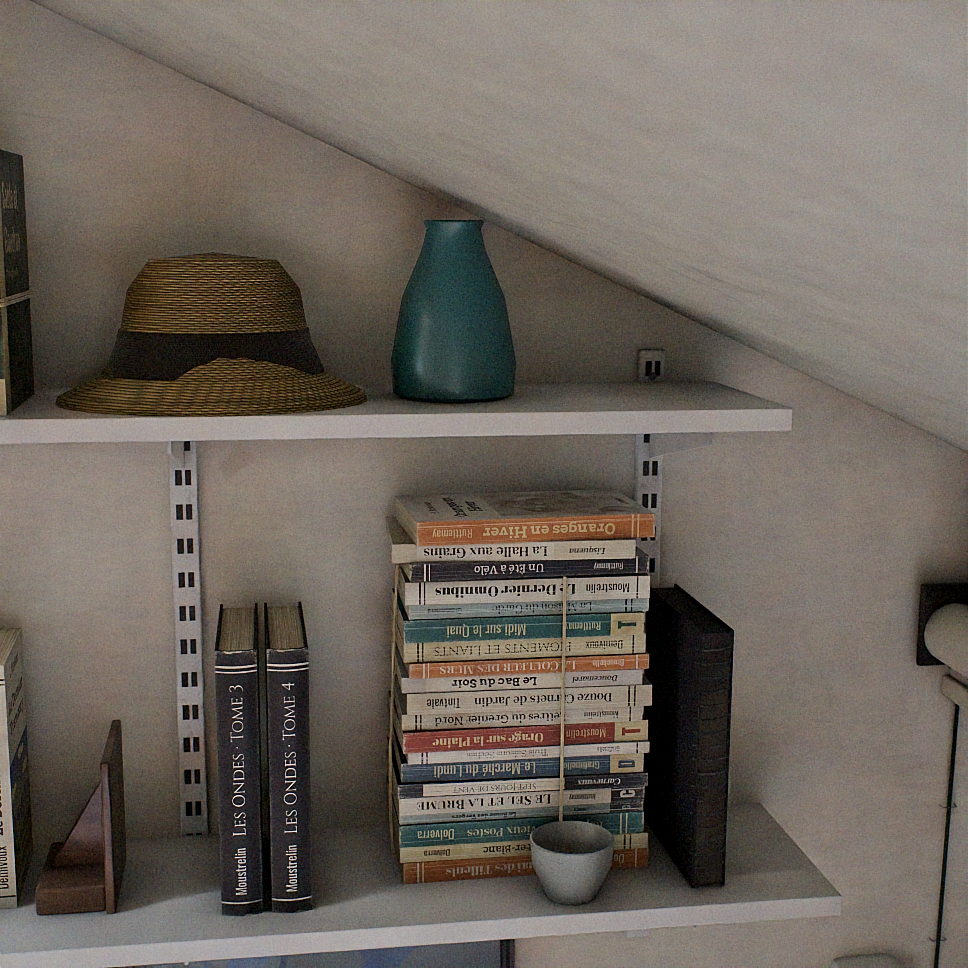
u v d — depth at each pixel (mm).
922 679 1499
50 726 1364
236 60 957
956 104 333
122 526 1342
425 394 1205
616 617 1276
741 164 520
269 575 1372
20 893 1263
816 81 368
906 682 1497
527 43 483
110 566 1347
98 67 1268
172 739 1385
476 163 909
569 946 1489
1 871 1233
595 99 525
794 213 569
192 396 1125
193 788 1384
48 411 1137
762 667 1468
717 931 1513
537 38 468
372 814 1430
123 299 1306
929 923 1552
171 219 1301
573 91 529
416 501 1314
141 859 1337
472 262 1206
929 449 1455
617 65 454
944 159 386
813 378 1421
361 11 566
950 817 1533
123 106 1277
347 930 1207
